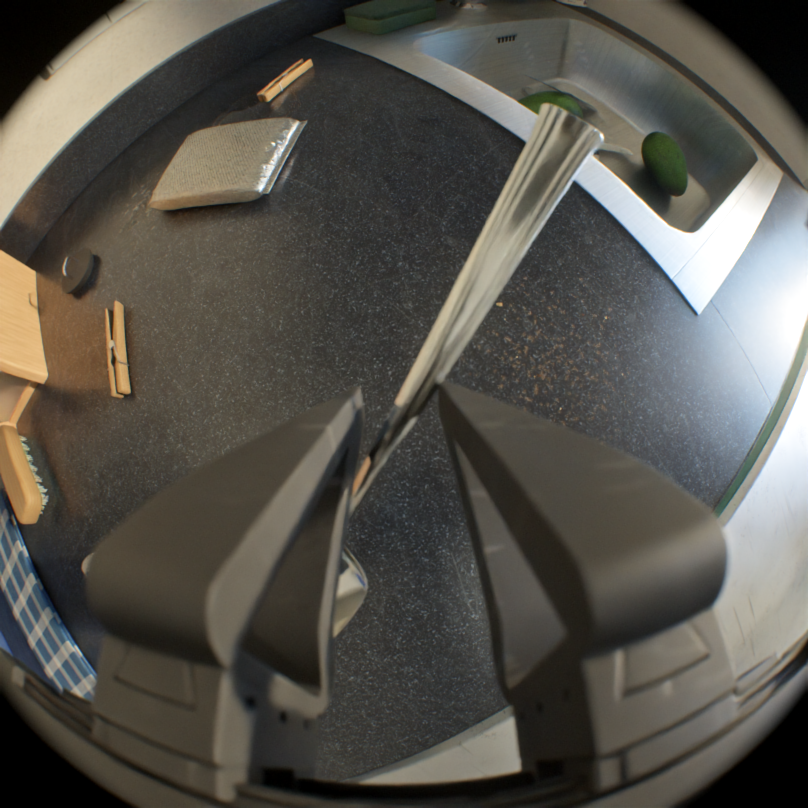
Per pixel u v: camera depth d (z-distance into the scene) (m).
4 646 0.170
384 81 0.244
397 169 0.224
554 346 0.199
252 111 0.248
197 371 0.209
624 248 0.207
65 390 0.217
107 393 0.212
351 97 0.242
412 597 0.183
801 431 0.197
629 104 0.363
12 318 0.188
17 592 0.181
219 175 0.210
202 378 0.208
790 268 0.198
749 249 0.203
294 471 0.054
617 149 0.374
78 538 0.198
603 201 0.211
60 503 0.203
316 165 0.229
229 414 0.204
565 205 0.214
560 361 0.198
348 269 0.213
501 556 0.067
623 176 0.375
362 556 0.188
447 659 0.176
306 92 0.248
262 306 0.213
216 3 0.167
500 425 0.065
